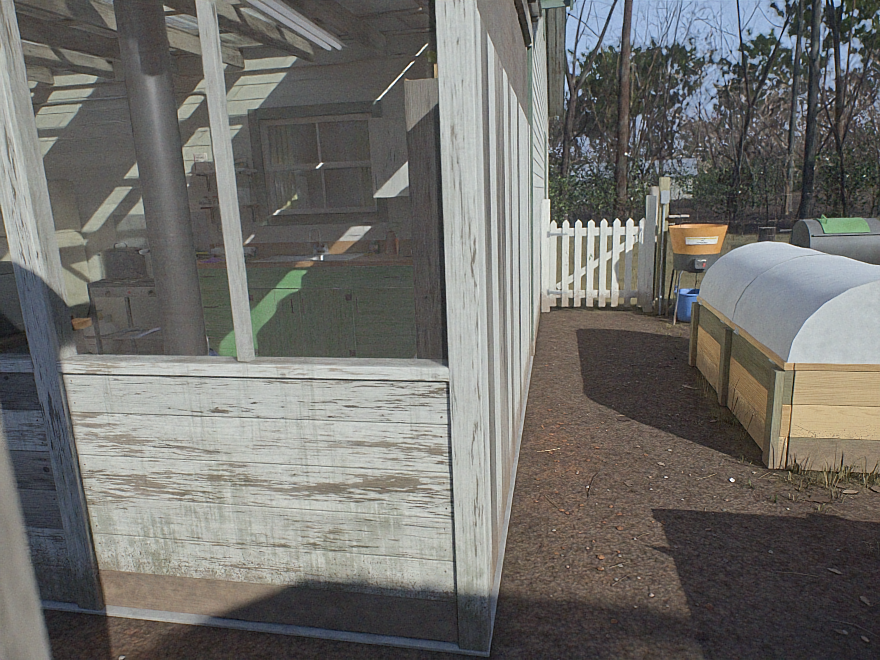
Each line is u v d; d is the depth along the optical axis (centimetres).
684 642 184.3
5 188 178.9
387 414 172.9
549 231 667.0
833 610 195.6
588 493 275.9
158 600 204.6
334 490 181.8
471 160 151.2
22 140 176.7
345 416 175.6
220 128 164.8
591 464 304.7
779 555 225.1
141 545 200.8
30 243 181.4
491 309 202.1
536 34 549.6
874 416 277.5
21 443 200.9
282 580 192.8
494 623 195.7
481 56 173.5
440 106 149.8
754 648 181.0
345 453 178.4
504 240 251.0
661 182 620.4
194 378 182.5
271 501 187.0
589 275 669.1
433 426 171.1
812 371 278.4
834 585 207.6
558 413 375.7
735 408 357.9
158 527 197.8
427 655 183.4
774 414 285.8
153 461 192.3
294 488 184.4
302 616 194.5
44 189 185.1
